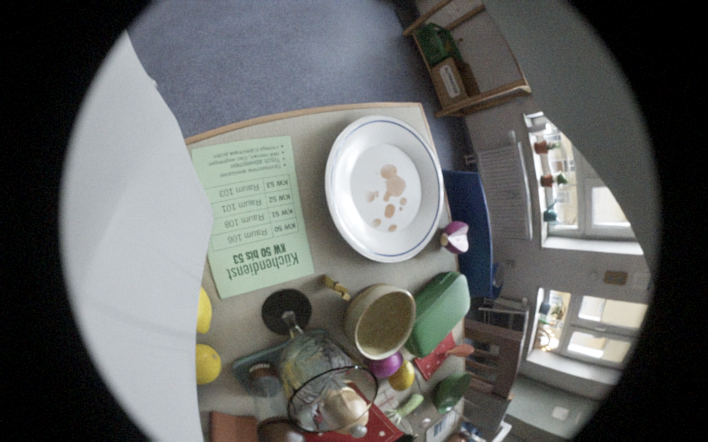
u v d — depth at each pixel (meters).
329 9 1.030
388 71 1.289
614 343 0.781
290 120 0.286
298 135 0.294
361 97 1.184
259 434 0.133
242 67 0.819
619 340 0.726
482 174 1.612
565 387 1.136
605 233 0.937
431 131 1.497
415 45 1.443
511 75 1.116
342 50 1.104
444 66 1.273
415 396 0.426
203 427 0.191
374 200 0.357
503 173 1.434
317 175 0.311
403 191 0.388
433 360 0.470
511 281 1.750
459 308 0.404
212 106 0.771
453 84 1.291
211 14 0.647
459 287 0.397
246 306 0.260
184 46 0.618
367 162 0.349
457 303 0.398
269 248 0.277
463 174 0.457
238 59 0.800
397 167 0.381
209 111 0.767
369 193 0.352
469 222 0.506
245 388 0.236
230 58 0.777
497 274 1.696
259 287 0.269
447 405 0.475
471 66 1.357
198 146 0.221
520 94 1.102
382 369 0.318
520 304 1.639
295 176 0.293
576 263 1.109
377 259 0.340
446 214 0.463
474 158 1.653
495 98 1.327
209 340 0.227
